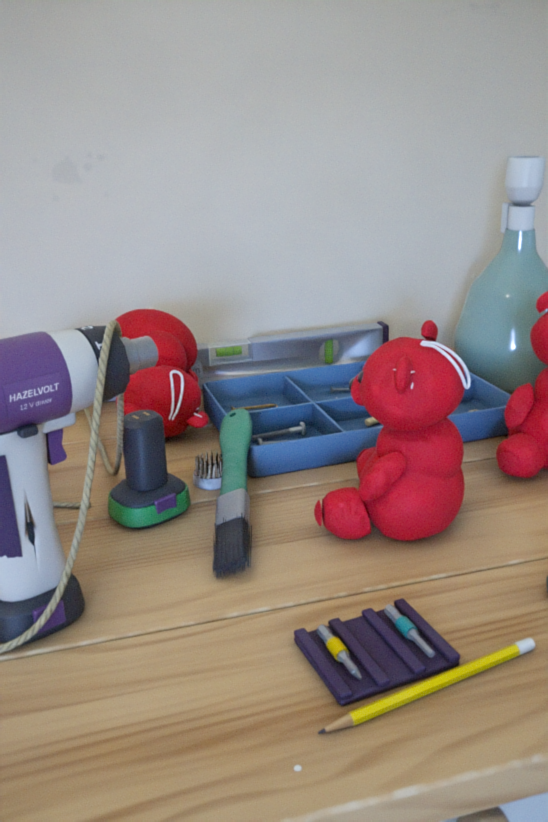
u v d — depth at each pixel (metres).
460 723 0.419
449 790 0.387
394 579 0.546
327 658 0.458
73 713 0.434
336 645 0.461
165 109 0.870
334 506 0.581
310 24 0.880
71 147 0.858
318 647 0.467
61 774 0.394
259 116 0.900
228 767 0.396
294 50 0.885
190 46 0.855
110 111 0.856
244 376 0.922
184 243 0.928
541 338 0.656
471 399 0.853
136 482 0.617
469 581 0.542
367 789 0.381
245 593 0.535
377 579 0.547
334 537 0.601
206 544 0.596
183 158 0.894
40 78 0.827
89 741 0.414
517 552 0.575
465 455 0.732
